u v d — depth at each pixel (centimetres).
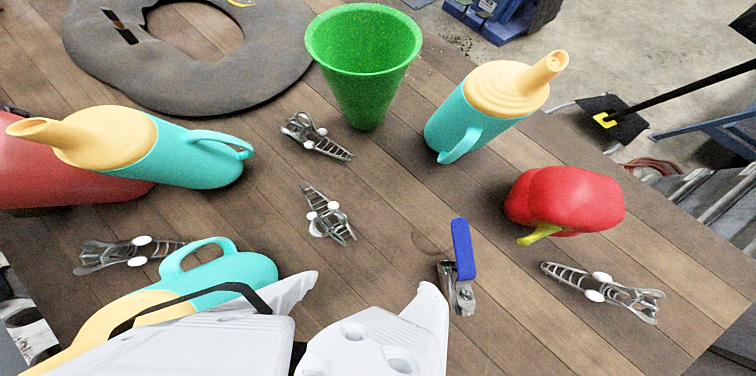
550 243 19.3
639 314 14.5
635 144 115.4
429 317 5.6
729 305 18.2
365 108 15.8
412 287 18.3
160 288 9.9
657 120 119.2
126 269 18.3
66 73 23.1
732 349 60.7
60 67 23.3
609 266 18.9
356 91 13.2
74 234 19.0
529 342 17.3
